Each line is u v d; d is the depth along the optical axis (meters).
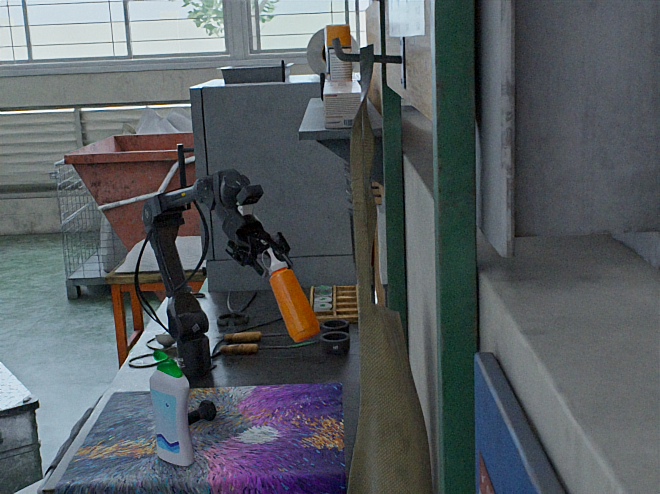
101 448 1.828
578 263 0.728
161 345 2.447
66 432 3.919
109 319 5.536
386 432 1.116
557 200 0.688
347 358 2.283
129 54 7.998
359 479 1.179
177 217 2.219
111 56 8.002
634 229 0.693
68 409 4.170
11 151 8.211
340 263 2.999
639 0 0.656
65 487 1.671
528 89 0.670
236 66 3.346
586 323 0.579
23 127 8.123
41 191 8.290
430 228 1.084
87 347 5.031
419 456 1.132
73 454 1.809
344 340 2.310
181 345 2.190
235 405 2.015
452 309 0.721
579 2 0.657
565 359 0.517
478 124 0.714
